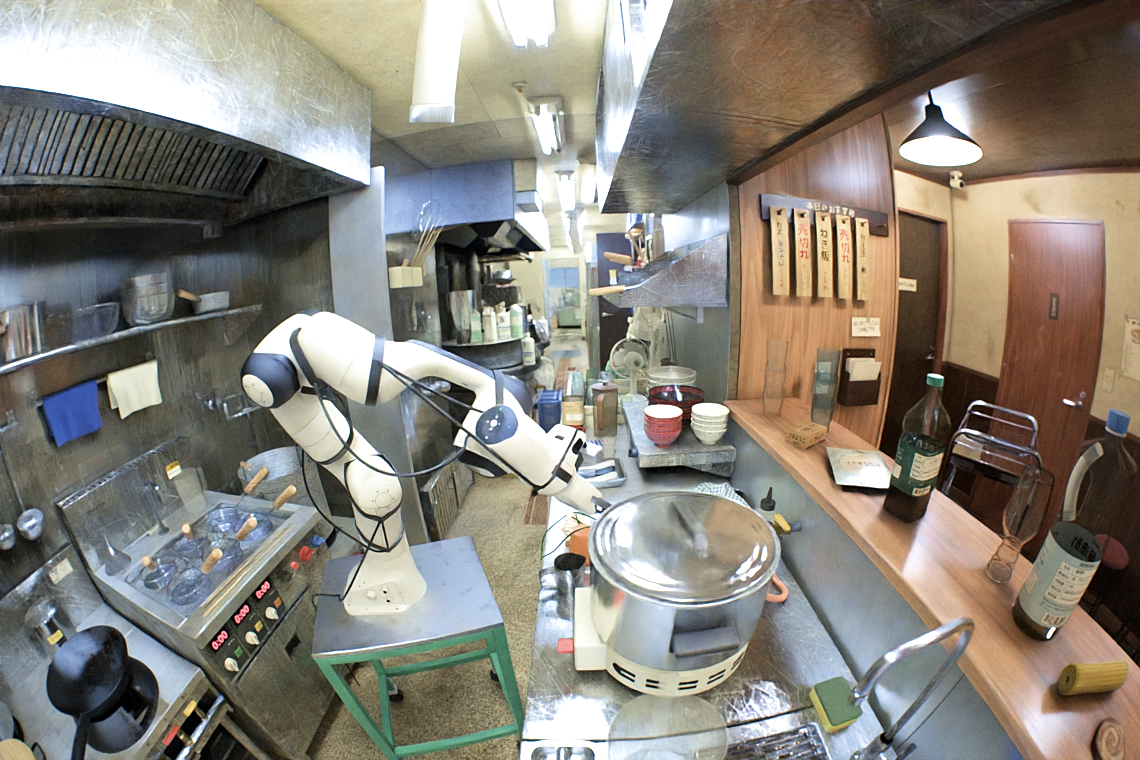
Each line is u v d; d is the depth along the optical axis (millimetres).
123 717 261
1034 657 173
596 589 559
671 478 1322
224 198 1229
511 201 2525
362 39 848
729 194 1147
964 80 667
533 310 9775
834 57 346
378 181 1358
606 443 1633
